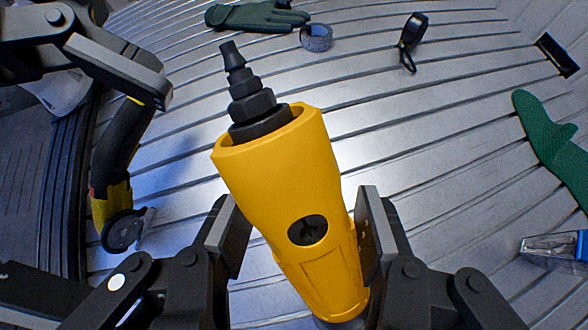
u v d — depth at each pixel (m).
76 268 0.256
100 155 0.196
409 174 0.281
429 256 0.238
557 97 0.308
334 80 0.355
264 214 0.062
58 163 0.316
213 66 0.394
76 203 0.299
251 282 0.263
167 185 0.312
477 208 0.250
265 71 0.372
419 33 0.315
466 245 0.245
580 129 0.264
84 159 0.337
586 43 0.296
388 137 0.304
